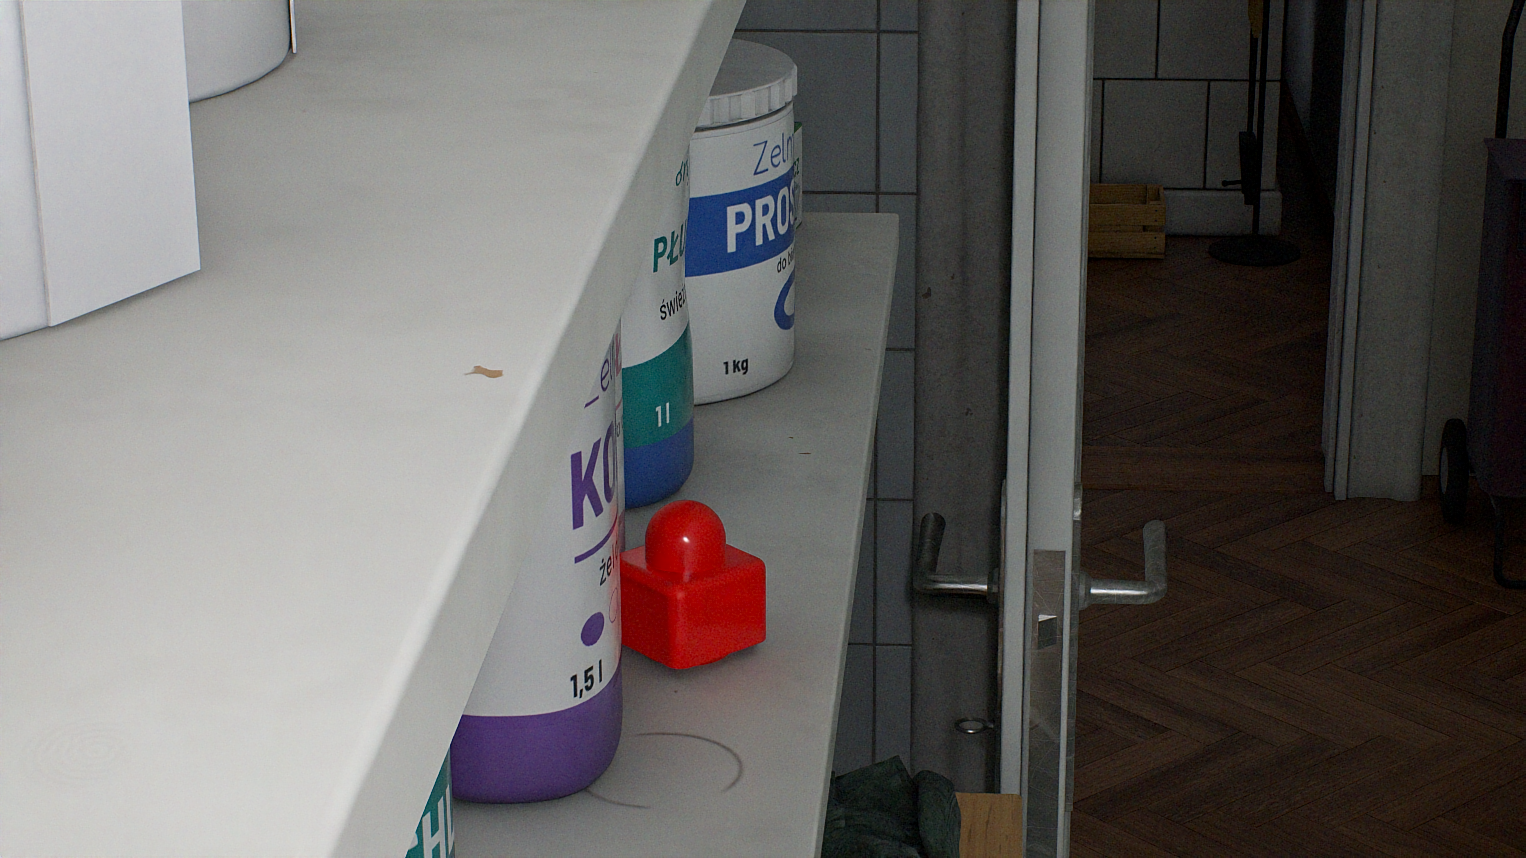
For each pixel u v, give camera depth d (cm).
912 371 292.3
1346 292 497.6
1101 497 509.9
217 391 38.4
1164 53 642.6
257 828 27.2
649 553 117.5
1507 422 467.2
